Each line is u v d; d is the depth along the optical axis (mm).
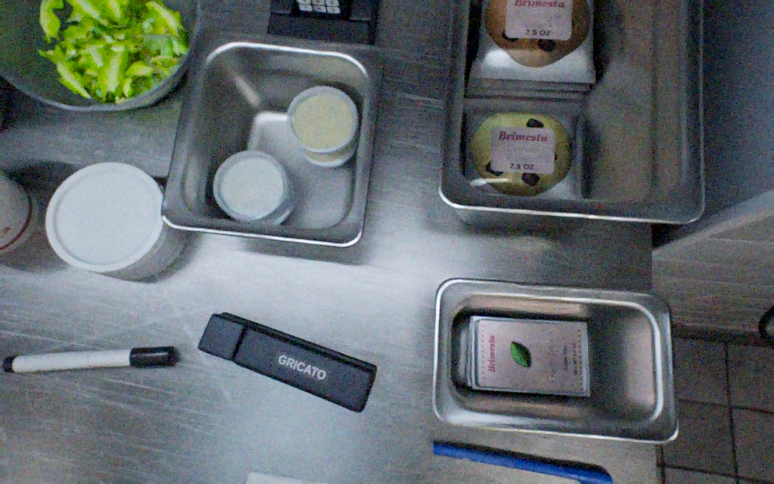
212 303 495
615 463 461
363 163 415
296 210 510
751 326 1108
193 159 427
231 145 493
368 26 502
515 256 499
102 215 464
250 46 438
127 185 470
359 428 470
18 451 472
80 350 488
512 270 497
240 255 504
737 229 439
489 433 467
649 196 387
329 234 403
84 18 510
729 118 433
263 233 404
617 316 419
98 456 469
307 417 472
